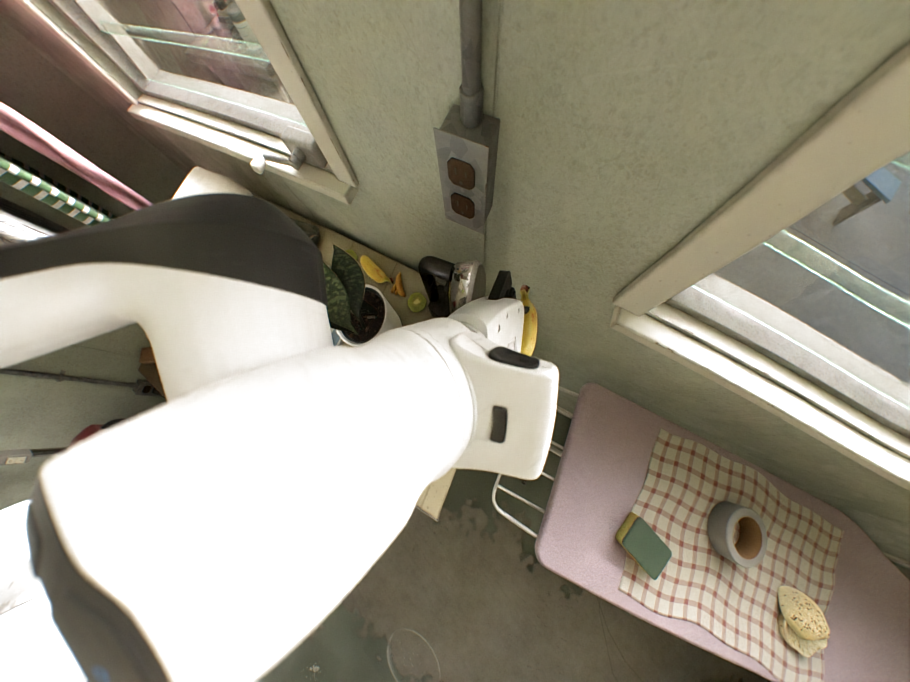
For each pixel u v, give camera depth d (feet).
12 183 1.343
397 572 4.107
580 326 1.580
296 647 3.923
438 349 0.429
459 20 0.568
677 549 1.510
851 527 1.415
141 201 1.907
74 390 2.719
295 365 0.279
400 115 0.894
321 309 0.510
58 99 1.948
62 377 2.542
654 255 0.861
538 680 3.613
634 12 0.418
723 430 1.757
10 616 0.716
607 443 1.695
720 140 0.504
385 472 0.268
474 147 0.714
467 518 4.223
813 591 1.358
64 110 2.003
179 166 3.046
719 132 0.493
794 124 0.407
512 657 3.716
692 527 1.533
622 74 0.508
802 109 0.385
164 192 3.021
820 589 1.354
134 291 0.311
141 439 0.167
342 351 0.329
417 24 0.615
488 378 0.436
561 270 1.209
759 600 1.391
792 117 0.402
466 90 0.645
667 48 0.434
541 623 3.796
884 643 1.253
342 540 0.222
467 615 3.898
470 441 0.469
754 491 1.540
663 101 0.507
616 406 1.743
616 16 0.436
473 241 1.375
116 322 0.355
